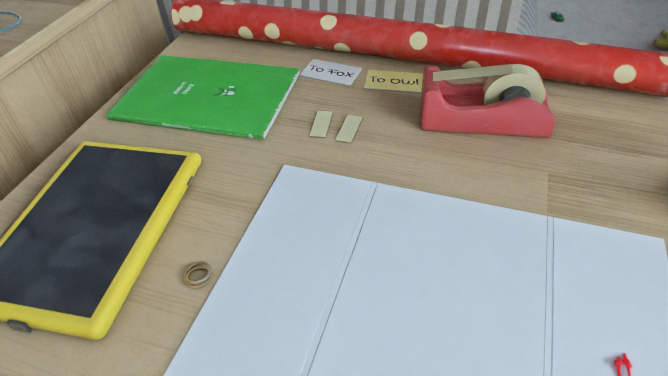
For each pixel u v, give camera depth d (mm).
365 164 534
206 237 468
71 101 761
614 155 531
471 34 630
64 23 696
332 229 468
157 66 682
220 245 460
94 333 383
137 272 429
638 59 580
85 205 478
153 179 501
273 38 710
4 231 482
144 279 435
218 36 755
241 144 565
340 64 681
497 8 772
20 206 506
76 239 447
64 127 758
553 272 424
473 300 408
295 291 420
